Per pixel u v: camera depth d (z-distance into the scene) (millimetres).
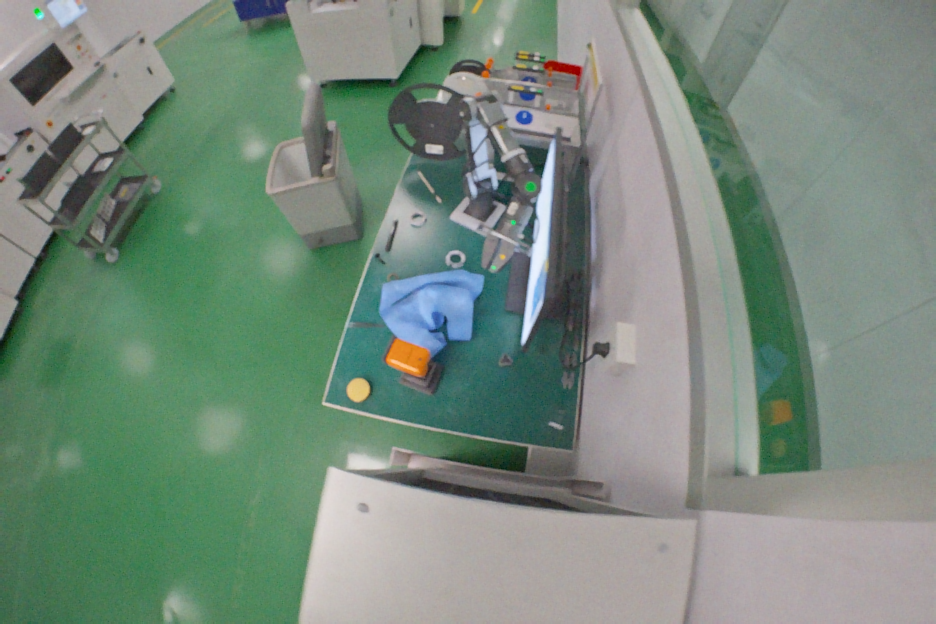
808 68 1532
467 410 912
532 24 3444
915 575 85
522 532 268
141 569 1208
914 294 930
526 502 552
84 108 2001
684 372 454
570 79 1068
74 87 1733
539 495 756
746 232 2130
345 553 258
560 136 787
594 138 1242
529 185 768
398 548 262
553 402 920
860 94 1145
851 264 1354
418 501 279
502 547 263
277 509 1428
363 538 265
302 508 1438
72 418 1520
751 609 202
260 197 2216
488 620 236
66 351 1715
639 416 576
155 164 2499
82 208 1609
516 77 1040
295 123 2573
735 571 243
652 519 268
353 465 1533
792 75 1712
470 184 995
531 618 236
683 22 3445
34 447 1400
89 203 1656
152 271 1982
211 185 2304
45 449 1407
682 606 231
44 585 1028
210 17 4512
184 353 1738
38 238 1965
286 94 2801
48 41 1374
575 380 944
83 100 1957
